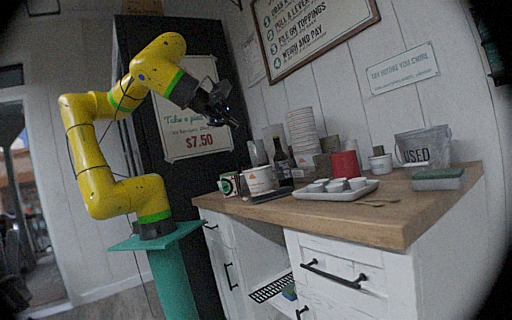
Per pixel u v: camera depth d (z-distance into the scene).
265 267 1.040
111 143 2.387
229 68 1.525
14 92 1.974
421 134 0.561
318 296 0.565
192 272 1.298
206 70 1.445
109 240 2.296
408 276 0.359
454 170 0.439
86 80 2.309
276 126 1.127
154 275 0.935
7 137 3.689
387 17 0.735
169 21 1.357
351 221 0.412
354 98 0.918
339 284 0.497
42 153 2.074
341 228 0.434
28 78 2.030
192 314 0.961
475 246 0.512
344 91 0.949
